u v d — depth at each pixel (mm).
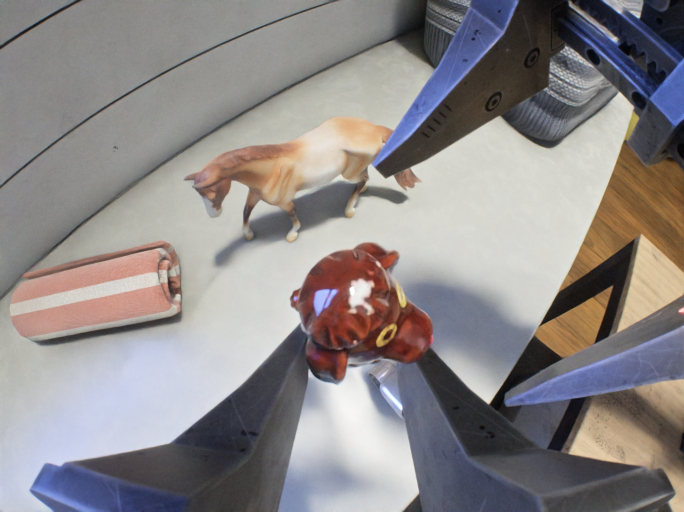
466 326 336
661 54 56
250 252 363
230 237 370
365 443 278
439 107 91
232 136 446
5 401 253
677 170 1338
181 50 326
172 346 308
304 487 257
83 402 270
